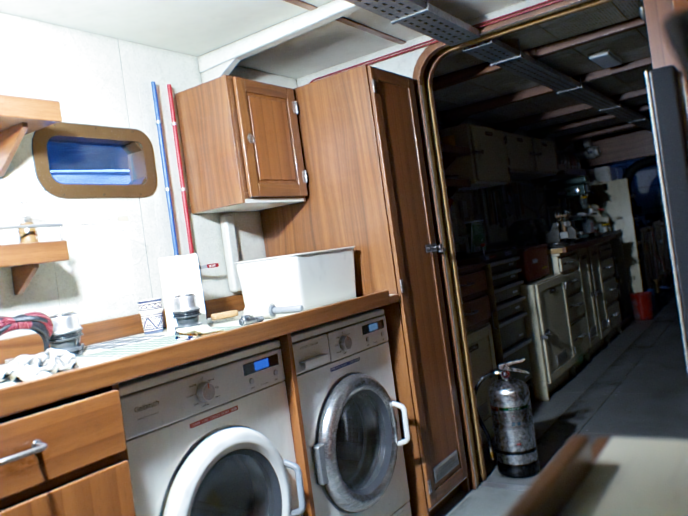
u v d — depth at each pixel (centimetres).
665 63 226.3
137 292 224.3
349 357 222.4
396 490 236.6
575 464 51.5
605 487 50.4
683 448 56.1
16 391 121.6
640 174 903.7
